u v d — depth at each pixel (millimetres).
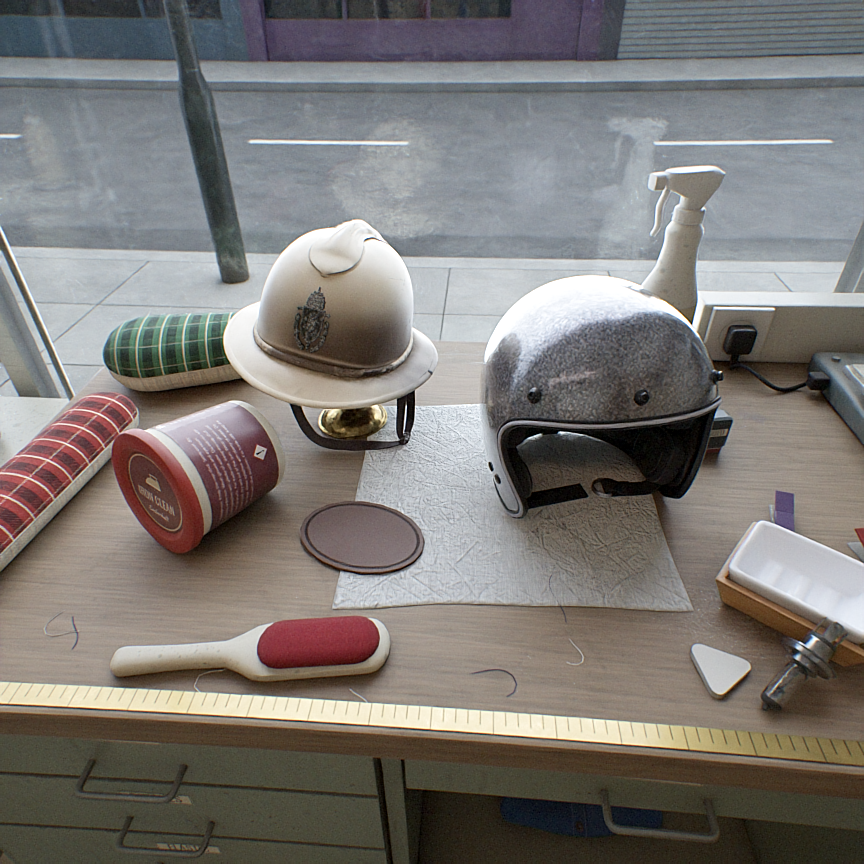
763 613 560
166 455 578
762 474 741
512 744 489
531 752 492
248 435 646
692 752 482
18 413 1108
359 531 666
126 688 529
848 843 662
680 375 549
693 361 557
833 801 540
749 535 598
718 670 530
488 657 548
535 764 503
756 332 884
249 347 703
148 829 699
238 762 589
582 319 557
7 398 1147
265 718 507
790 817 564
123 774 621
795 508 695
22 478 659
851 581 571
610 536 662
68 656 556
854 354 886
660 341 548
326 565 635
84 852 753
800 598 567
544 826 878
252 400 881
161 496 616
